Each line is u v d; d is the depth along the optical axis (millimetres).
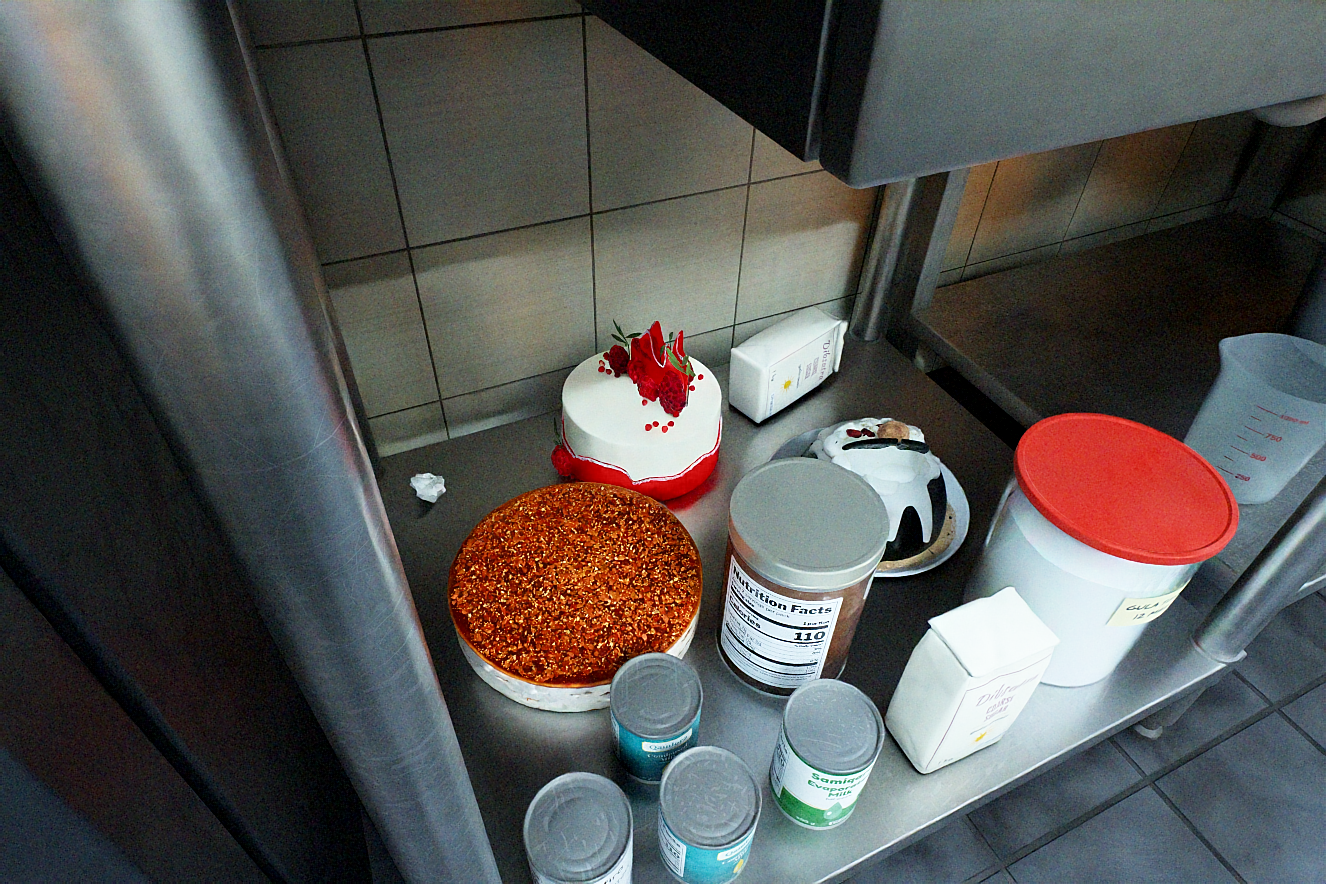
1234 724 868
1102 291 1152
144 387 150
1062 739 681
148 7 111
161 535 349
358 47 674
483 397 965
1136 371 1009
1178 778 821
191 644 346
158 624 311
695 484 891
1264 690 899
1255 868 758
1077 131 188
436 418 954
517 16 712
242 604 464
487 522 786
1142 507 619
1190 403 963
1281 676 913
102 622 259
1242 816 794
